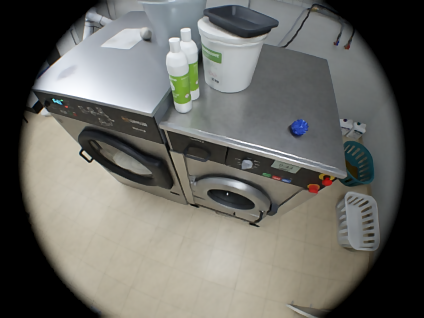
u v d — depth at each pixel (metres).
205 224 1.715
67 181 1.902
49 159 2.051
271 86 0.831
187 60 0.549
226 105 0.749
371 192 1.843
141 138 0.839
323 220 1.747
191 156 0.790
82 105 0.750
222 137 0.660
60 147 2.155
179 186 1.318
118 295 1.348
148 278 1.443
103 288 1.365
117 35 1.006
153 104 0.657
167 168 1.096
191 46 0.564
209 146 0.732
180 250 1.583
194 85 0.696
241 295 1.394
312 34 1.627
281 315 1.298
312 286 1.418
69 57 0.886
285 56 1.004
